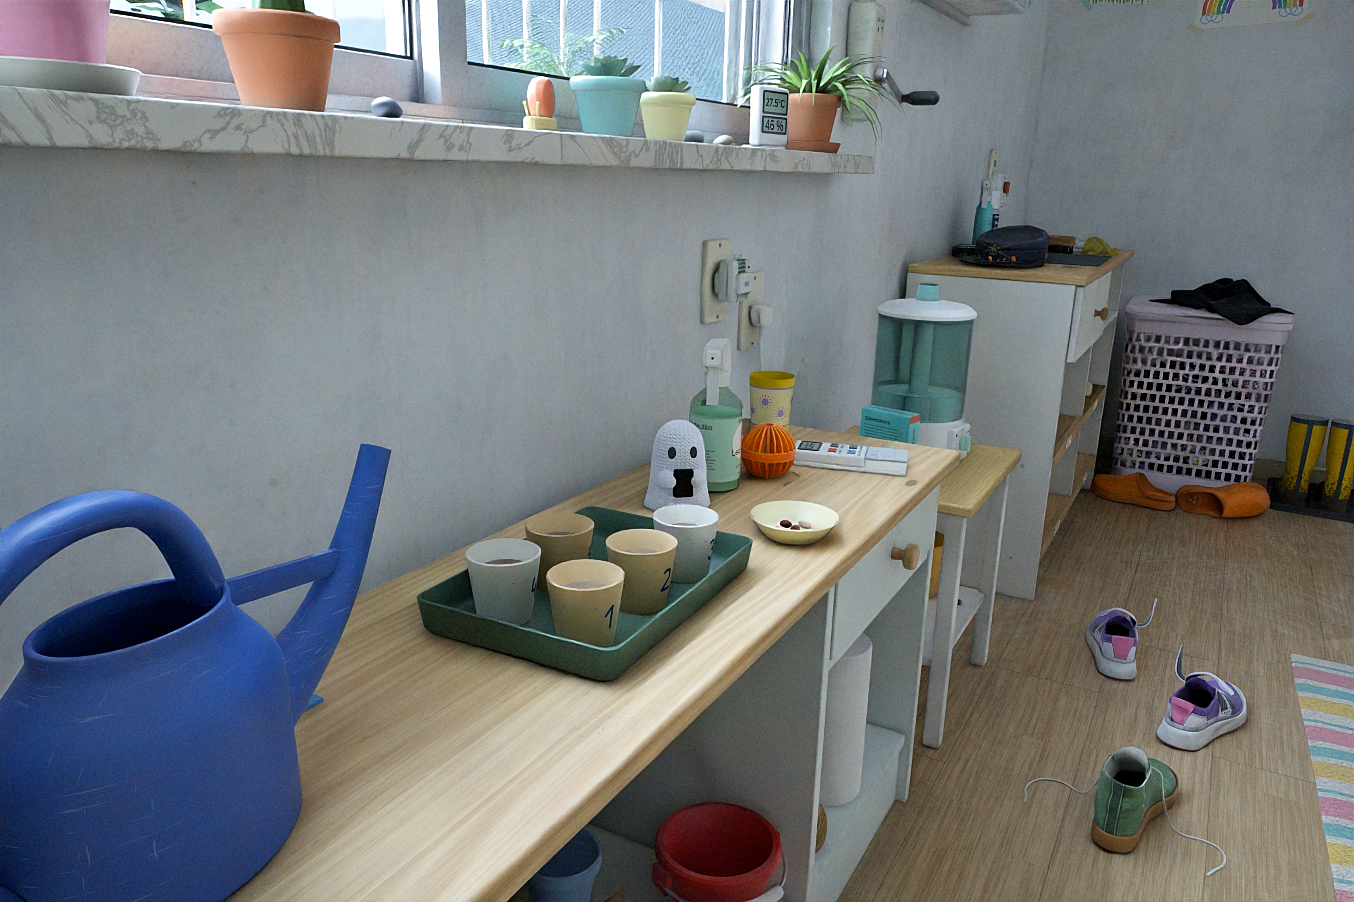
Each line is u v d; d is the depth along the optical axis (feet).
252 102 2.352
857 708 4.251
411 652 2.557
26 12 1.828
